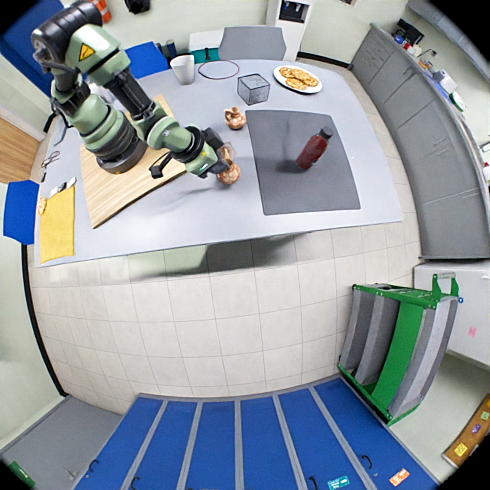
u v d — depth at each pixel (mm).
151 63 593
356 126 474
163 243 455
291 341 1165
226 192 460
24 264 1130
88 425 773
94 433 704
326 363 1154
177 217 457
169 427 764
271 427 746
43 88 714
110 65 82
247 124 468
